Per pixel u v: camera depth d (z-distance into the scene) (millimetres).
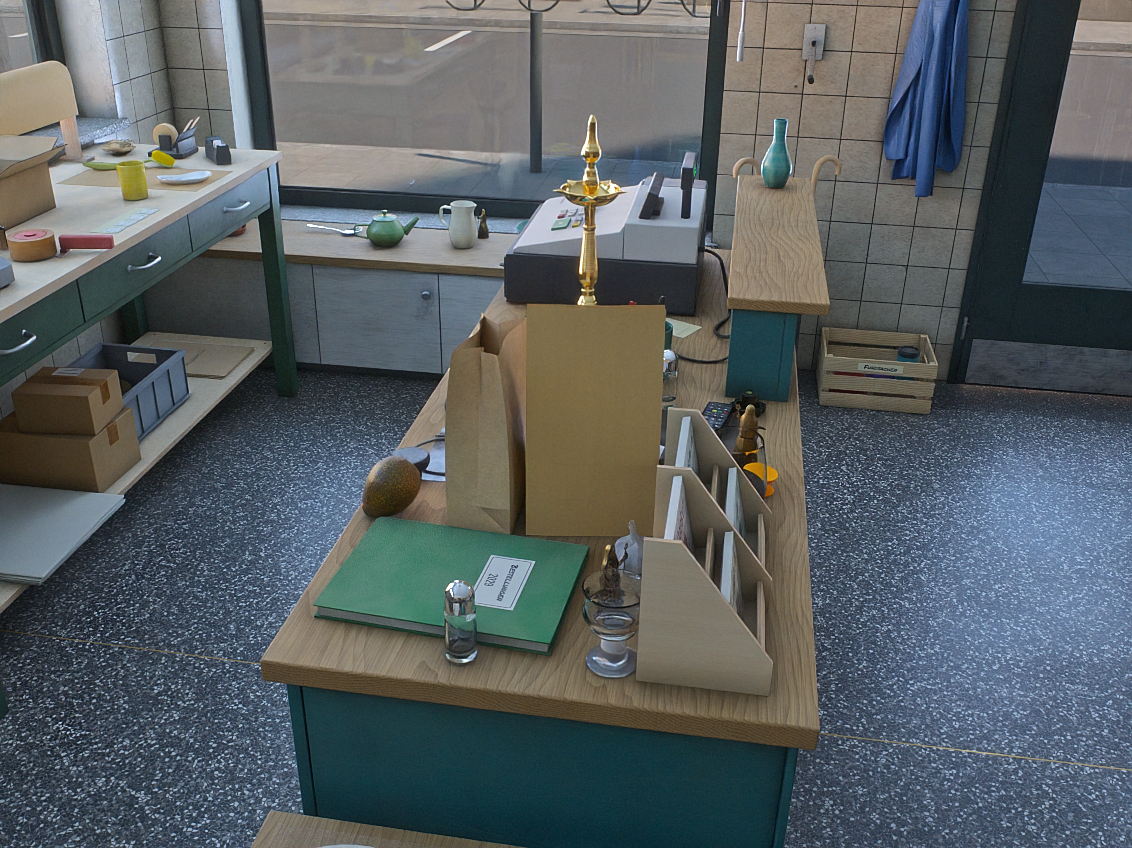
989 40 3695
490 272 3884
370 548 1440
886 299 4154
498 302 2331
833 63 3810
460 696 1234
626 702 1206
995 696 2614
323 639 1297
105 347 3538
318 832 1301
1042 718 2546
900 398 3984
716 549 1333
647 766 1260
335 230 4255
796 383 1978
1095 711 2569
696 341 2150
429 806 1349
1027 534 3270
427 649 1283
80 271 2614
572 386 1434
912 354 4038
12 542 2756
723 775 1247
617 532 1508
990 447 3773
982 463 3668
